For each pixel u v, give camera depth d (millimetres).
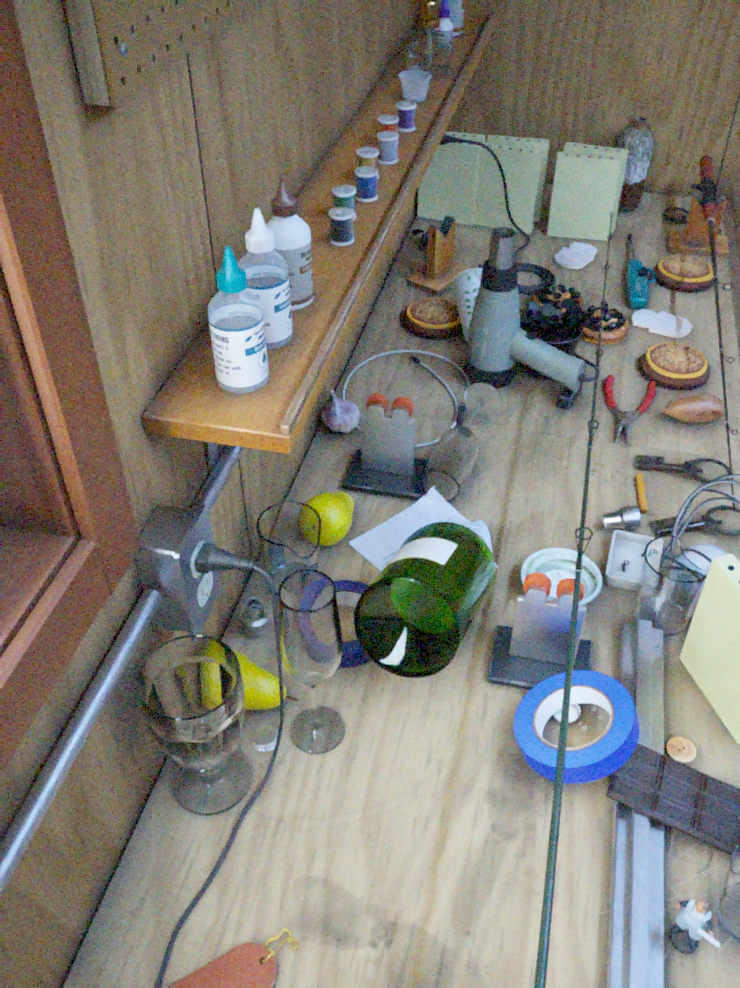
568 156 1744
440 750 959
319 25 1100
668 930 821
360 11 1271
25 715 637
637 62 1859
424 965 799
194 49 775
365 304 1583
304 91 1081
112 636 788
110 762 823
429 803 914
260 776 937
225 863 868
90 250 657
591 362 1454
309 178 1153
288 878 857
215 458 957
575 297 1614
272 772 940
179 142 773
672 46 1826
